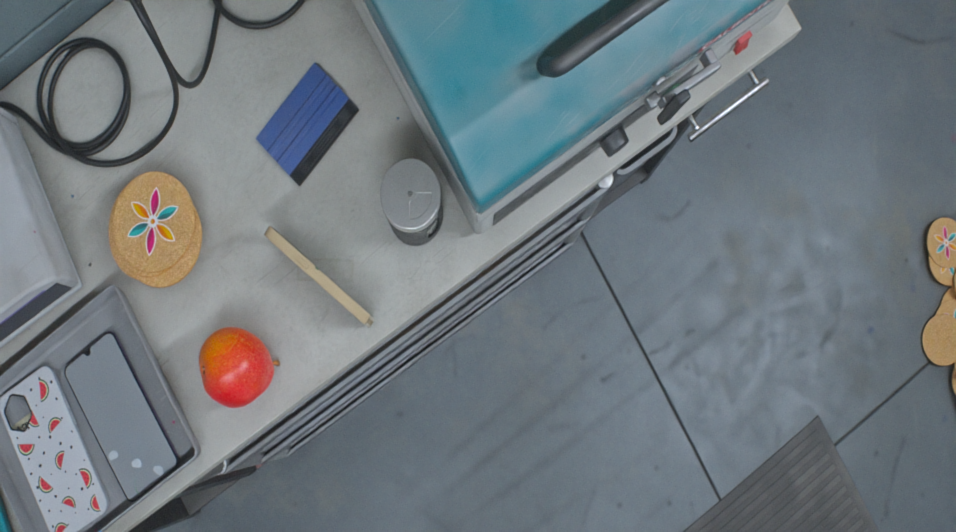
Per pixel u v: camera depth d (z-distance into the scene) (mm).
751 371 2035
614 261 2054
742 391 2031
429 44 907
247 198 1102
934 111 2085
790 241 2059
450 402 2028
